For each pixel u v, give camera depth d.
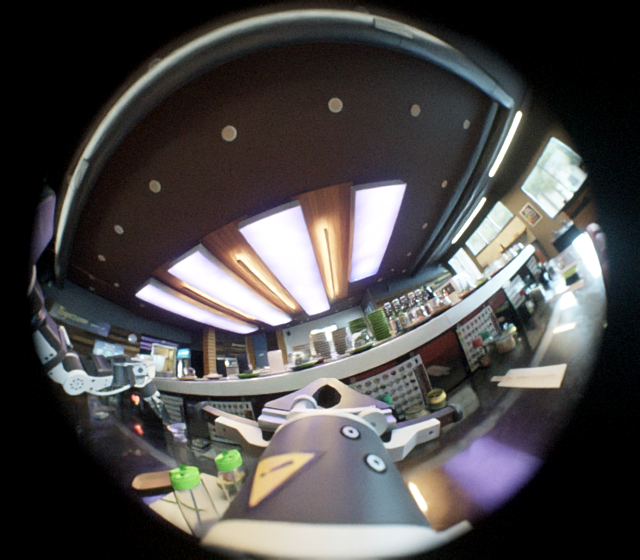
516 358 0.192
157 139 0.489
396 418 0.308
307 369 0.505
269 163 1.244
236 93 0.519
